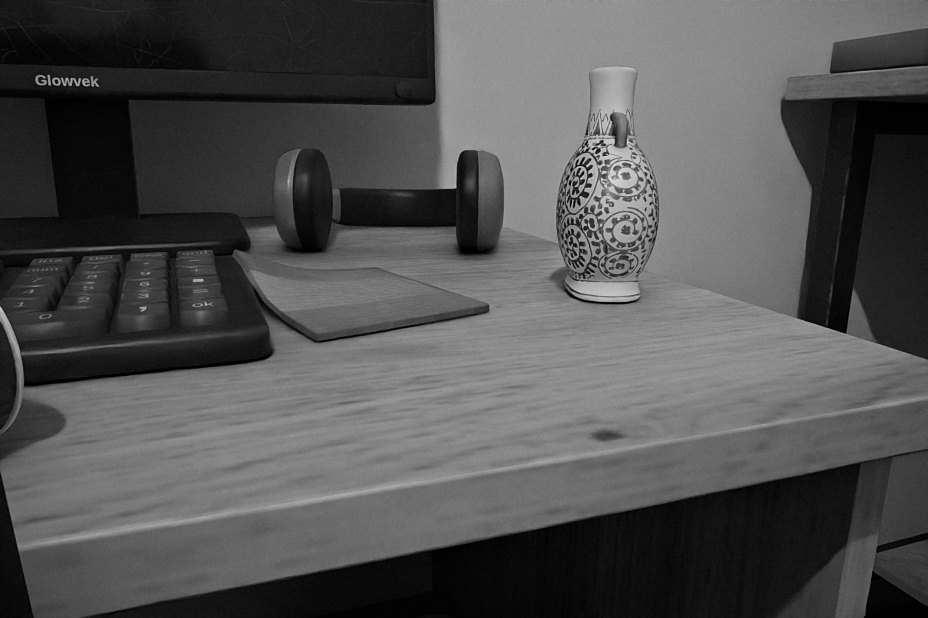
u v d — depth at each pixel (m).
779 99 0.940
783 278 1.016
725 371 0.265
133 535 0.158
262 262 0.380
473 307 0.341
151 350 0.254
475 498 0.187
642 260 0.358
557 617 0.561
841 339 0.308
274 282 0.358
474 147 0.808
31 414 0.218
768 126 0.944
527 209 0.850
